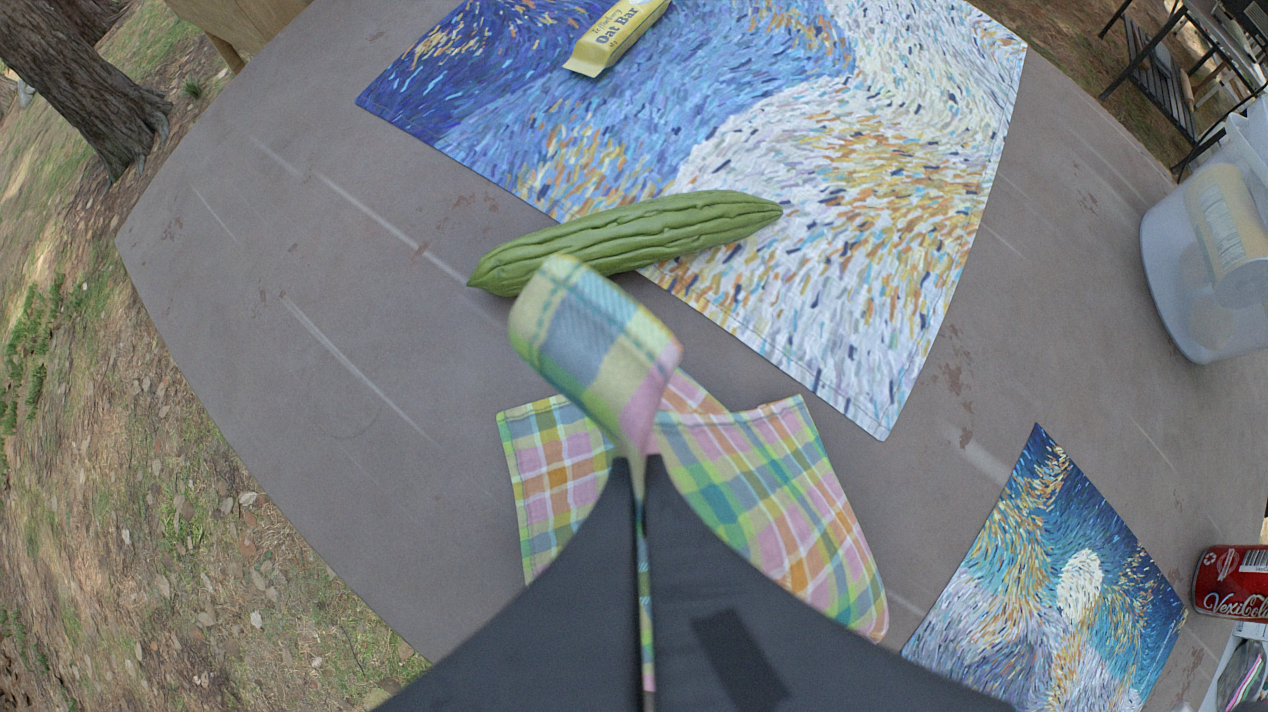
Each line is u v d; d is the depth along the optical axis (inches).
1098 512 9.12
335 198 12.60
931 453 10.00
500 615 2.28
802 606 2.09
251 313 11.89
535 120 12.69
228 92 14.66
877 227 11.37
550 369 3.26
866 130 12.08
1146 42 44.52
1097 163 11.73
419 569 10.02
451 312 11.46
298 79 14.24
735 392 10.63
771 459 7.20
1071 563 8.89
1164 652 7.49
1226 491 8.44
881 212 11.47
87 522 43.95
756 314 10.97
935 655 8.77
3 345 54.94
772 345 10.80
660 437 4.61
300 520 10.40
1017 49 12.99
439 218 12.13
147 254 12.95
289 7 18.96
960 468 9.85
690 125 12.36
